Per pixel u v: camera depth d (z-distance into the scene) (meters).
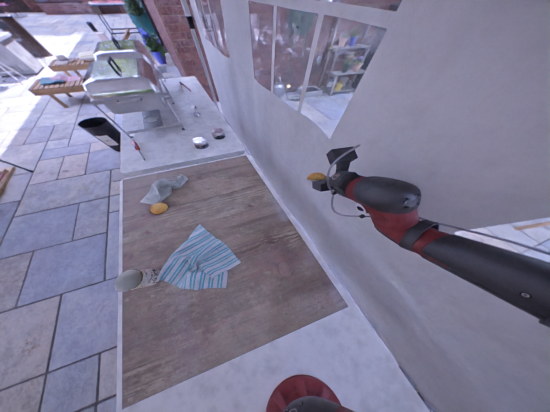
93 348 0.961
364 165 0.468
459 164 0.280
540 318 0.179
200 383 0.416
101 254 1.283
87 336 0.992
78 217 1.474
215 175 0.850
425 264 0.458
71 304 1.087
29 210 1.510
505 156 0.232
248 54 0.834
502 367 0.385
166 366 0.432
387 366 0.439
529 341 0.316
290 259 0.602
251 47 0.754
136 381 0.415
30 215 1.479
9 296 1.108
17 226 1.413
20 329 1.007
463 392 0.518
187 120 1.171
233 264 0.587
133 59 0.957
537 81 0.186
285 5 0.469
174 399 0.399
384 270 0.634
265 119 0.972
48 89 2.401
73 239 1.352
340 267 0.990
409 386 0.418
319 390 0.405
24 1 8.437
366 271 0.755
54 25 6.795
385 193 0.276
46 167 1.846
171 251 0.612
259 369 0.432
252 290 0.540
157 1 1.712
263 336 0.471
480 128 0.240
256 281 0.556
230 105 1.648
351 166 0.514
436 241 0.275
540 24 0.173
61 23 7.085
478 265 0.220
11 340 0.976
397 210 0.281
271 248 0.625
